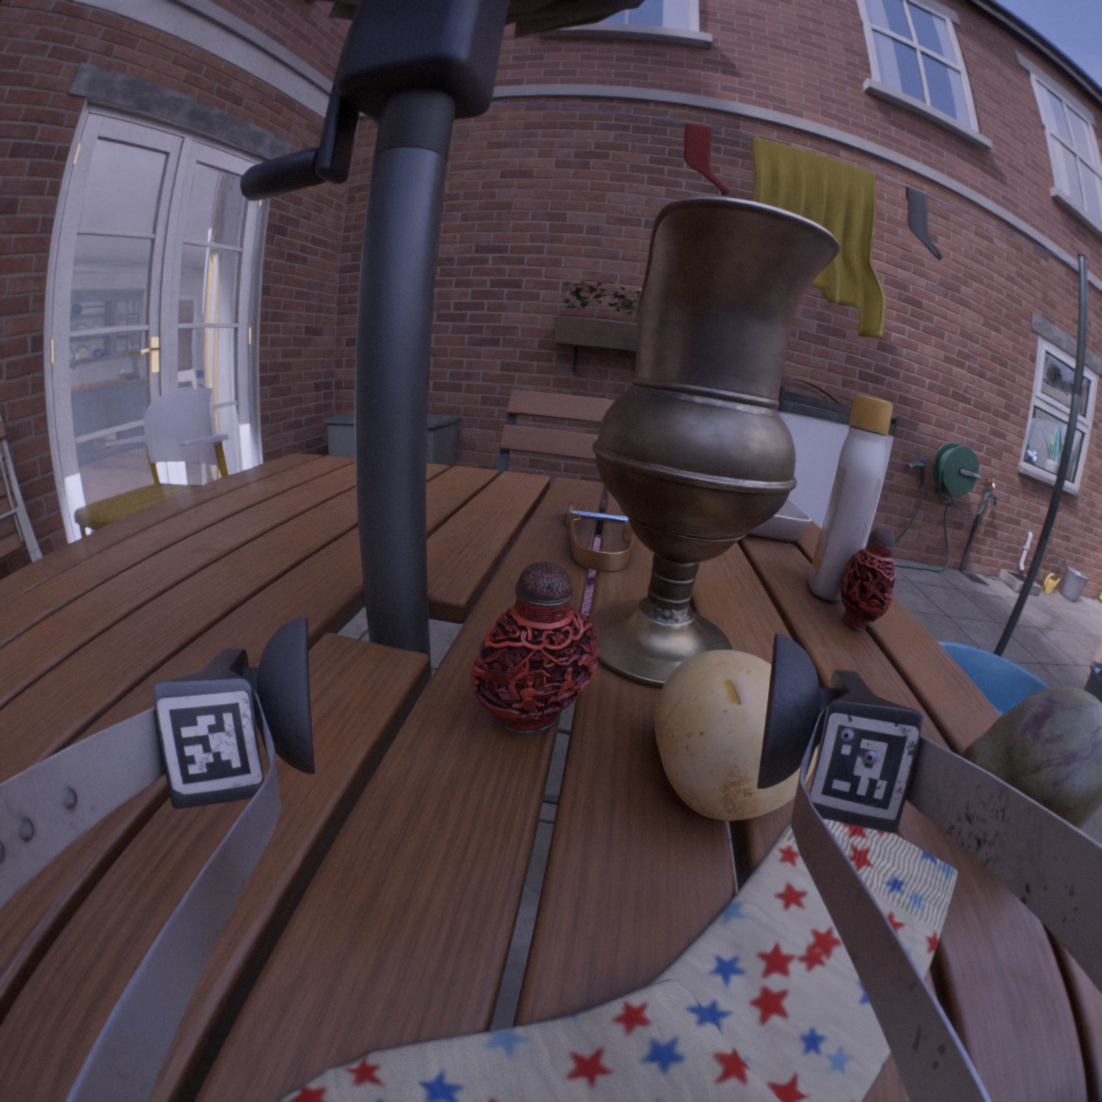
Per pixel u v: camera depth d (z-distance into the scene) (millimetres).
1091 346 1722
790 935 102
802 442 1572
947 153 1556
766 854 135
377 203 165
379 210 166
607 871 131
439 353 2735
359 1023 73
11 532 863
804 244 134
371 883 117
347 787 153
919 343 2198
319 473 561
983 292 1920
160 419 1377
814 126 1752
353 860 123
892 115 1559
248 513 406
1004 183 1482
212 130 1140
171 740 60
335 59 1576
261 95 1277
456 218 2382
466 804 153
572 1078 64
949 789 51
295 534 368
